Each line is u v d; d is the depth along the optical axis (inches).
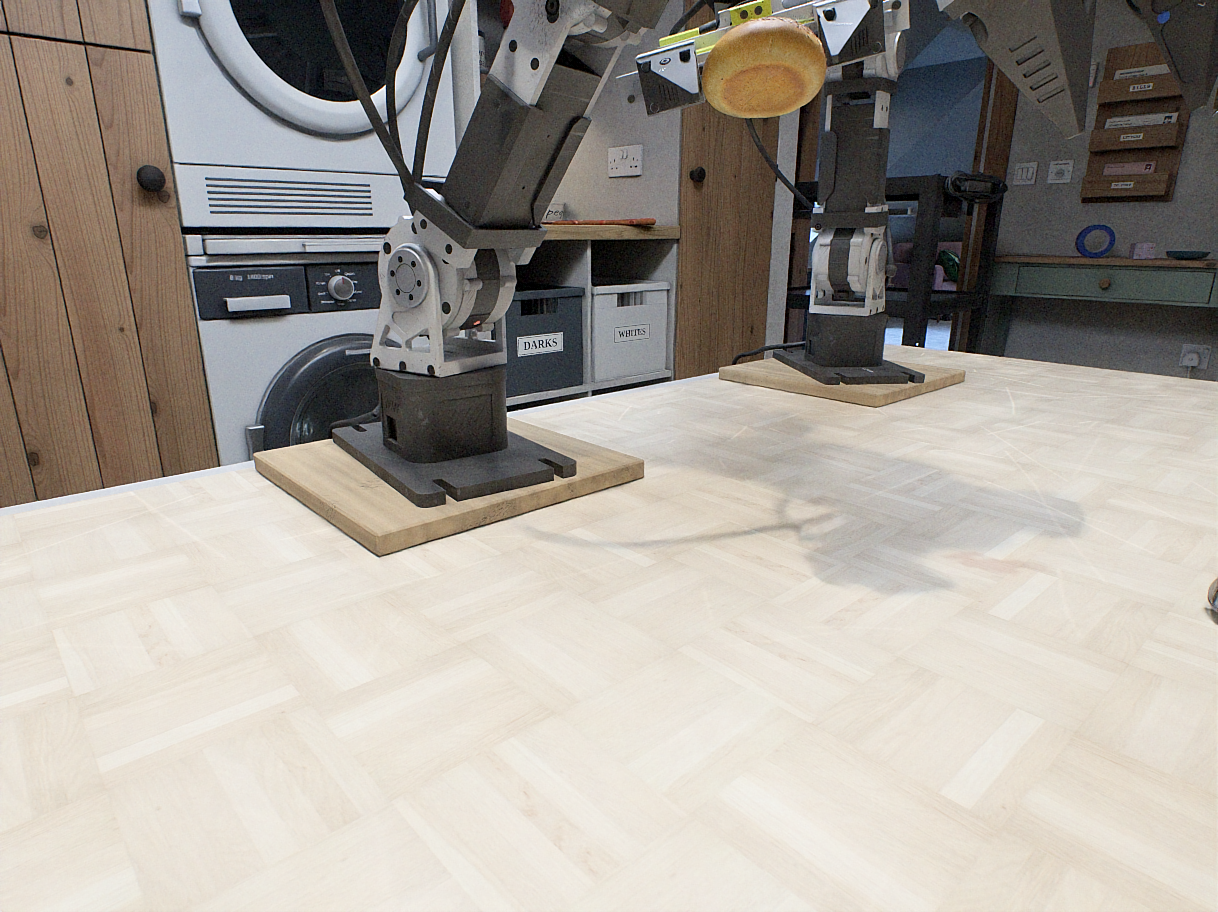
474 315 21.58
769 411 32.67
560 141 19.45
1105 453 26.51
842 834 9.77
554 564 17.68
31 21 44.59
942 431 29.41
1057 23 10.53
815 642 14.33
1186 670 13.42
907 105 235.23
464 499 20.08
